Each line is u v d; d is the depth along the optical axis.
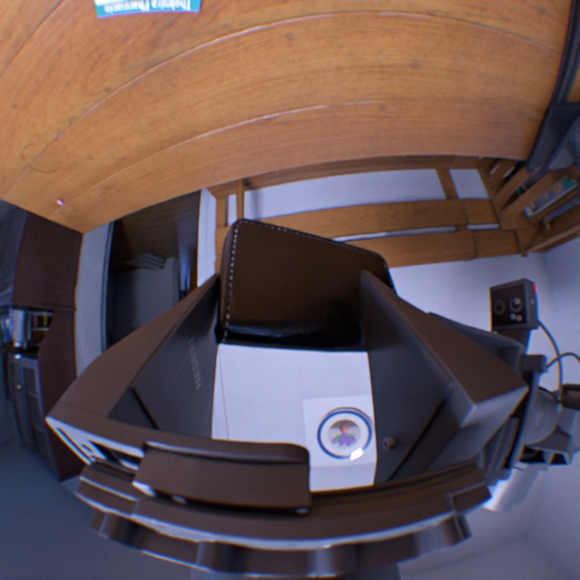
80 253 1.219
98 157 0.281
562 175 0.343
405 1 0.107
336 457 0.732
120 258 2.691
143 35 0.127
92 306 1.191
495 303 0.163
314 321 0.099
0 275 0.810
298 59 0.194
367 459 0.733
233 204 1.011
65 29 0.077
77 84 0.147
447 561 0.511
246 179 0.837
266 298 0.096
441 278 0.791
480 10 0.086
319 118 0.291
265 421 0.833
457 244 0.747
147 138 0.278
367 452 0.739
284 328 0.093
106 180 0.342
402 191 0.872
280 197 0.970
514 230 0.687
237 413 0.859
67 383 0.984
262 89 0.235
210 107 0.251
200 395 0.080
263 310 0.093
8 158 0.185
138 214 1.759
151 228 2.056
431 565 0.527
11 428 1.296
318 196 0.938
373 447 0.738
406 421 0.062
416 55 0.172
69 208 0.385
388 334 0.078
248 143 0.334
